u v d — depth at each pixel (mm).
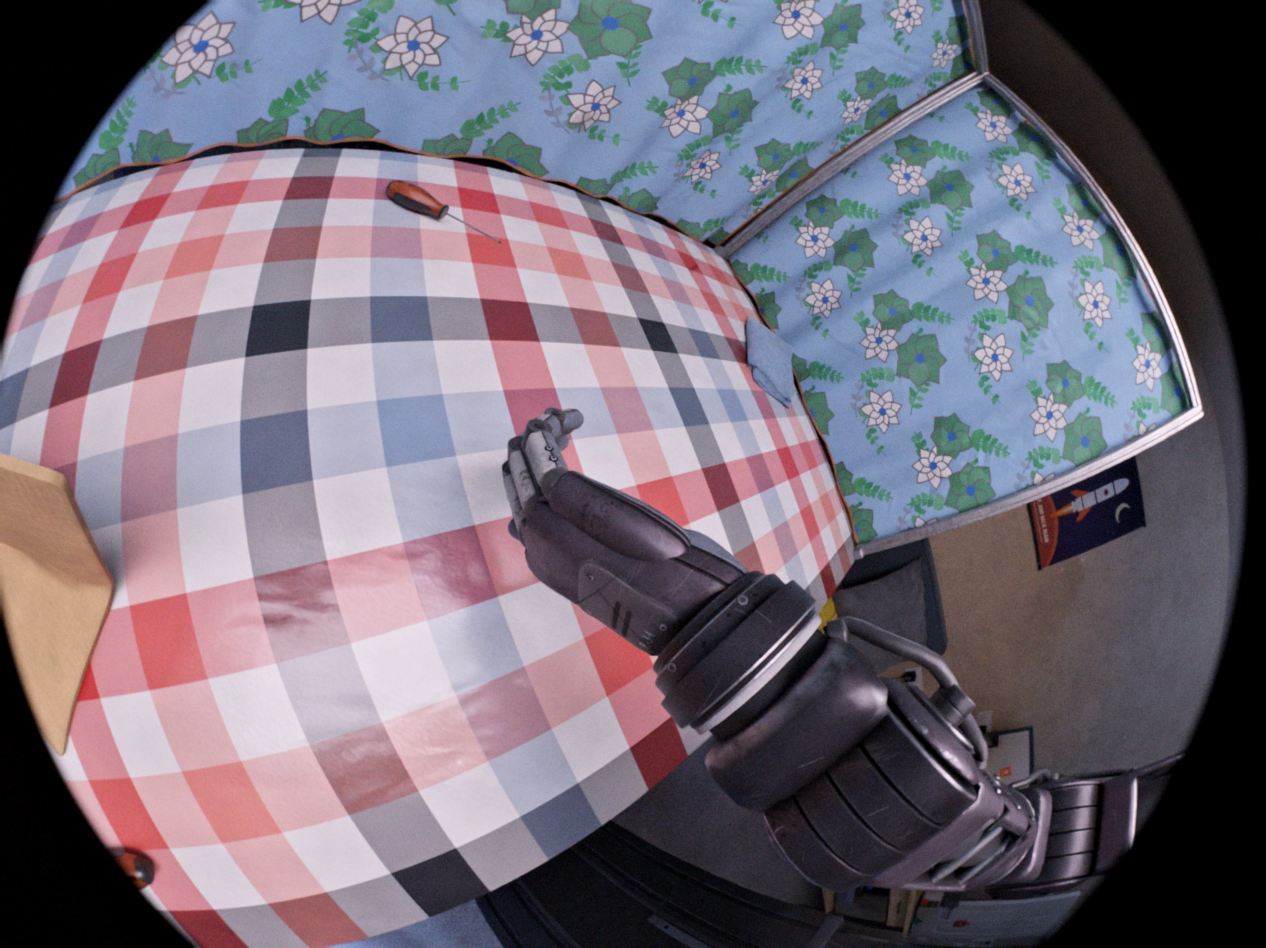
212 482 132
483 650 209
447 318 270
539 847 169
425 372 245
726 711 91
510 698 207
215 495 132
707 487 394
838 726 73
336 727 138
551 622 243
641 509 124
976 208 324
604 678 250
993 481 421
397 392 228
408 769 151
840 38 203
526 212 378
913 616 1064
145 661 70
